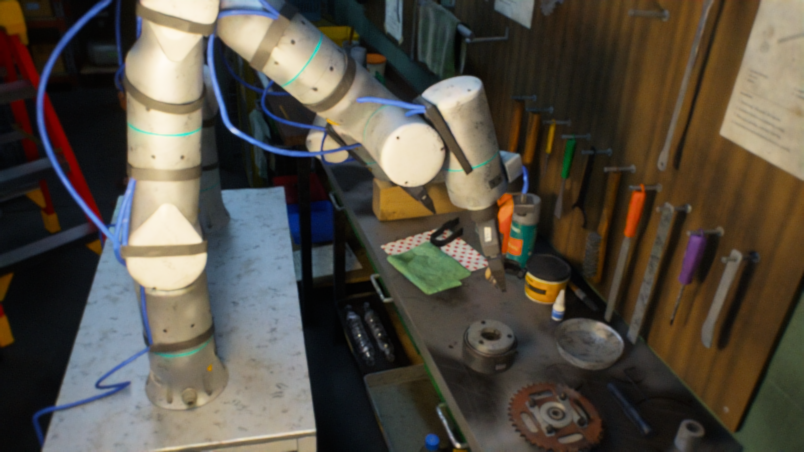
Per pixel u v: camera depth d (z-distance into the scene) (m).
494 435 1.204
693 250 1.165
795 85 0.993
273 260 1.704
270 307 1.540
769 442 1.151
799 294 1.049
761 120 1.059
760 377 1.138
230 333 1.456
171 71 0.908
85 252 3.151
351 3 3.361
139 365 1.360
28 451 2.165
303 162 2.385
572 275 1.650
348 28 3.145
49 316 2.743
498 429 1.216
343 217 2.384
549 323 1.485
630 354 1.408
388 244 1.734
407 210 1.840
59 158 2.661
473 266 1.664
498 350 1.320
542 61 1.663
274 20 0.956
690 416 1.264
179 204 1.012
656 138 1.300
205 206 1.778
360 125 1.095
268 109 2.686
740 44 1.080
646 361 1.391
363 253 2.881
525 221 1.568
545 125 1.689
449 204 1.875
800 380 1.074
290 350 1.418
